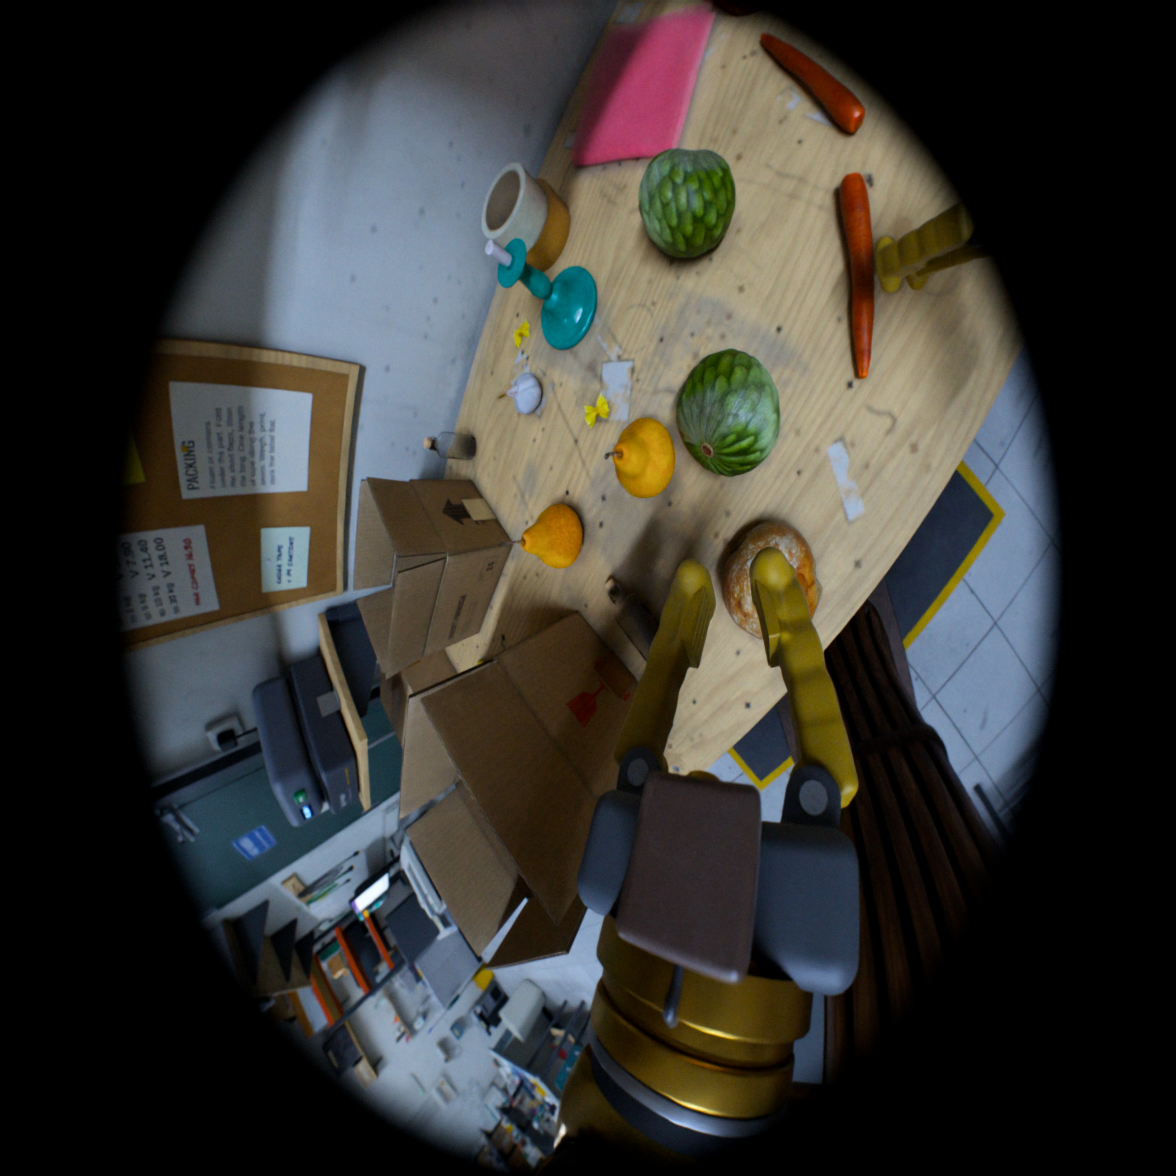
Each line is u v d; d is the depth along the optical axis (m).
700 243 0.244
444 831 0.390
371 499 0.418
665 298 0.317
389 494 0.397
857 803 0.349
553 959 2.419
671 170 0.207
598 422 0.393
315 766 0.436
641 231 0.317
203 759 0.415
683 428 0.269
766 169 0.226
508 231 0.324
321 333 0.317
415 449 0.548
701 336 0.303
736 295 0.274
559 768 0.265
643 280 0.328
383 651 0.469
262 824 0.657
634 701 0.133
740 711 0.337
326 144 0.197
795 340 0.251
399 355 0.425
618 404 0.373
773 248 0.243
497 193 0.330
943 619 0.701
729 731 0.347
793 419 0.266
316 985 1.364
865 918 0.221
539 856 0.199
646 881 0.061
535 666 0.337
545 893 0.182
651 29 0.234
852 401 0.231
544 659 0.351
